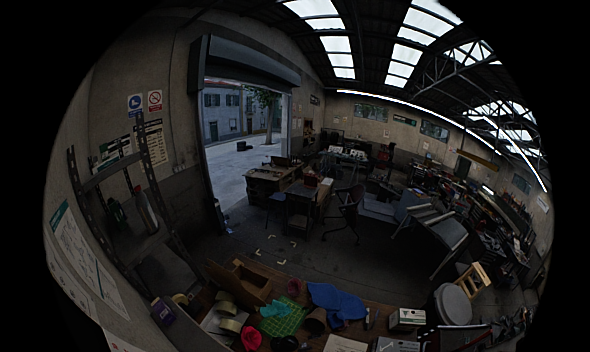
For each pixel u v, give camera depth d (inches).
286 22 57.39
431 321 32.00
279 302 29.11
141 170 44.90
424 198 92.37
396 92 176.53
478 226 51.76
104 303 3.63
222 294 25.89
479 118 90.13
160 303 13.02
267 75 89.88
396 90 169.63
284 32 80.77
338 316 23.74
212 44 35.31
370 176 188.49
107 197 30.16
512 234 39.75
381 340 20.19
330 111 269.85
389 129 242.20
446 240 60.94
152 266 29.55
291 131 174.81
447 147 198.29
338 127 283.03
